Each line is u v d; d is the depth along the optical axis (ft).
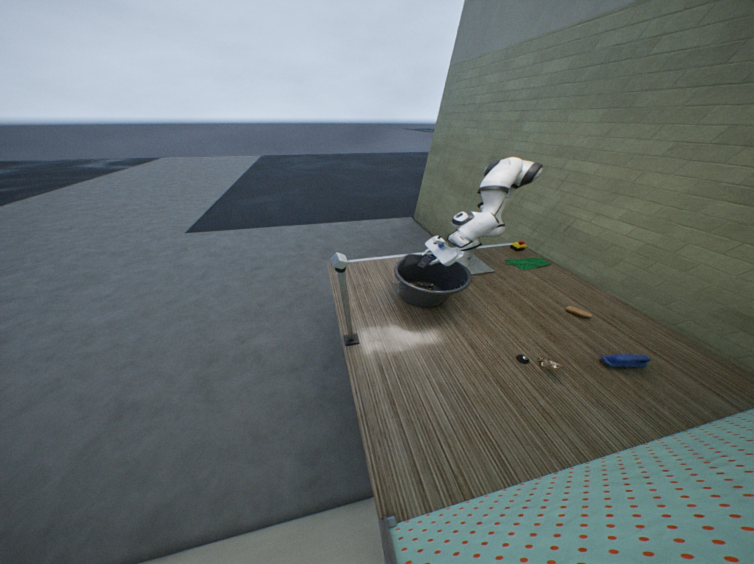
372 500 3.254
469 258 4.193
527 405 2.287
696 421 2.173
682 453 1.647
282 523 3.151
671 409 2.262
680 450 1.706
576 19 3.971
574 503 1.330
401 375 2.548
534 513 1.326
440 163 9.000
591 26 3.798
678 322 3.511
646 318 3.291
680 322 3.490
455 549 1.167
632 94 3.496
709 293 3.162
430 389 2.418
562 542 1.033
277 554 2.266
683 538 0.895
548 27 4.412
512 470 1.865
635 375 2.560
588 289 3.844
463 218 2.647
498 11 5.344
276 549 2.383
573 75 4.177
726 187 2.862
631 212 3.782
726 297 3.031
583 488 1.482
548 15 4.371
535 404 2.296
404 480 1.811
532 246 5.732
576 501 1.347
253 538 2.840
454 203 8.627
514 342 2.929
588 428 2.120
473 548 1.141
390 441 2.028
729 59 2.670
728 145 2.790
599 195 4.162
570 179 4.577
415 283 3.923
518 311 3.399
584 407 2.274
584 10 3.843
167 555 2.933
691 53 2.913
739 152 2.728
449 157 8.348
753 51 2.524
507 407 2.271
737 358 3.044
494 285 3.925
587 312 3.257
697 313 3.306
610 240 4.138
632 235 3.829
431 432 2.088
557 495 1.472
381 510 1.672
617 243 4.048
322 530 2.602
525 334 3.038
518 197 5.840
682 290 3.403
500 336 3.009
